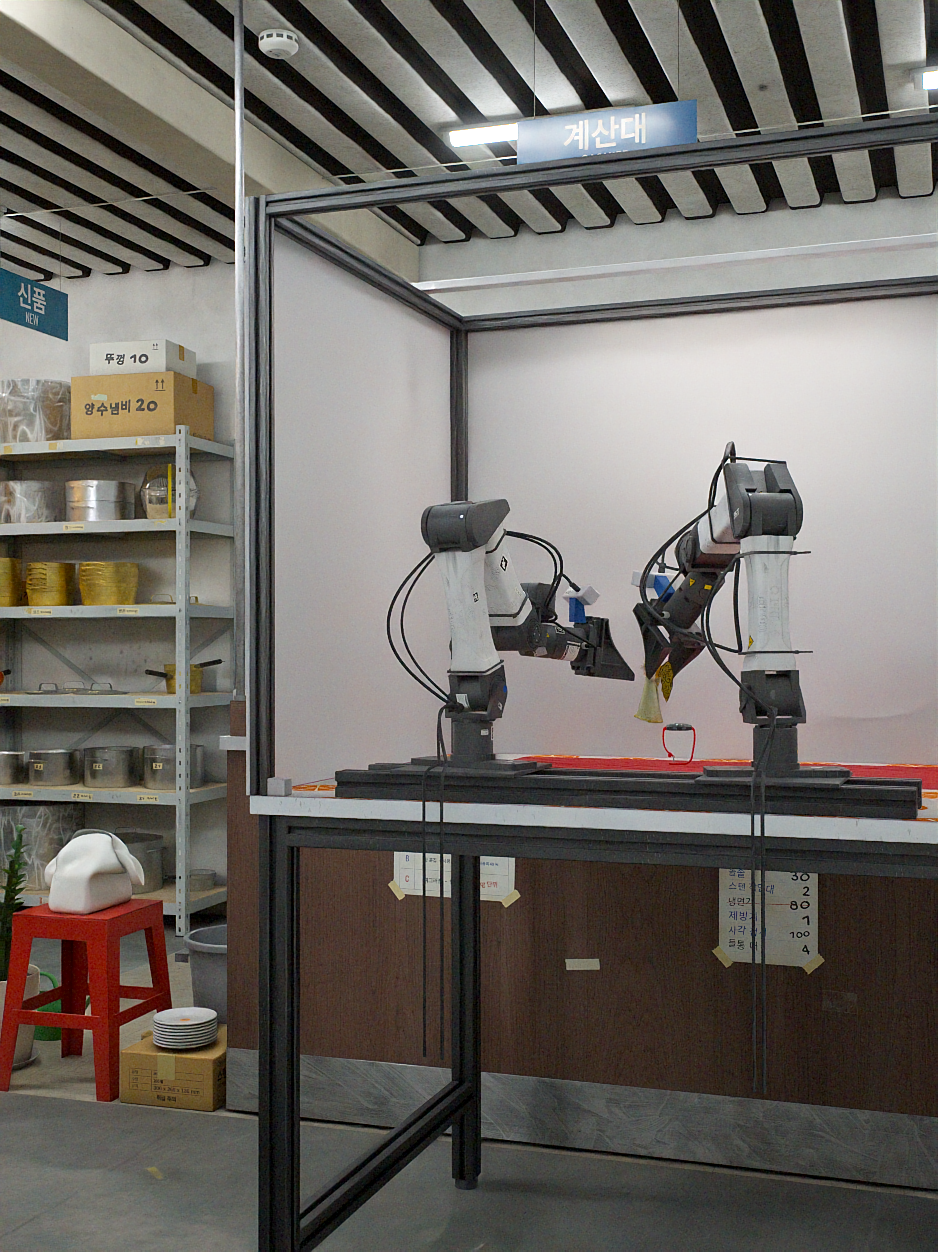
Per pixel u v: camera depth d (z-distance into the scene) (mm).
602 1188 3045
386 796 2187
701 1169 3154
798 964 3104
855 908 3068
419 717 2920
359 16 3712
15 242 5826
